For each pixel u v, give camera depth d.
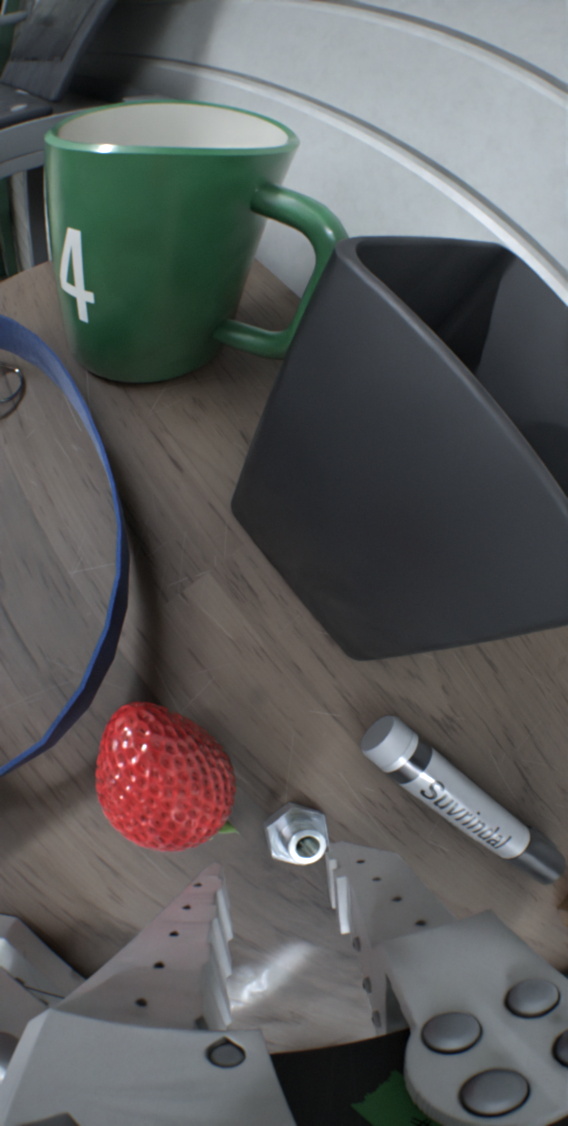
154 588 0.116
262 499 0.107
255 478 0.103
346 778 0.122
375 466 0.068
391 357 0.052
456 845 0.128
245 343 0.127
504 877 0.131
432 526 0.067
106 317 0.096
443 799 0.116
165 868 0.090
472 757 0.142
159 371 0.127
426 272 0.070
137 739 0.065
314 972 0.091
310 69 0.084
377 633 0.106
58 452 0.113
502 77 0.056
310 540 0.101
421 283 0.074
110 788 0.065
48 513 0.107
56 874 0.074
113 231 0.067
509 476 0.050
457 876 0.124
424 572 0.076
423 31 0.050
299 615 0.133
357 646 0.120
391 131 0.097
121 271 0.080
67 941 0.064
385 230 0.137
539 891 0.135
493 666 0.159
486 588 0.066
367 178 0.121
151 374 0.127
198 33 0.072
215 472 0.135
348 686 0.132
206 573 0.124
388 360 0.052
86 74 0.115
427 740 0.137
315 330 0.058
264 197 0.076
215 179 0.063
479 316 0.100
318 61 0.079
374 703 0.134
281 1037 0.073
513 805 0.143
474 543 0.062
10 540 0.099
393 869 0.070
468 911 0.120
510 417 0.115
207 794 0.073
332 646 0.134
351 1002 0.089
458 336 0.109
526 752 0.154
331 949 0.097
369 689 0.135
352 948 0.099
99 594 0.108
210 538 0.128
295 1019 0.079
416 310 0.087
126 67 0.104
